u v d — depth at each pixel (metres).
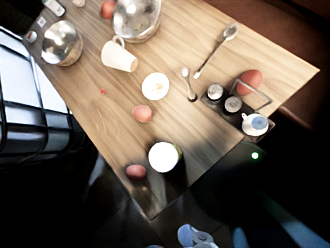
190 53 0.515
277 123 0.830
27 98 0.952
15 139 0.820
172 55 0.535
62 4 0.753
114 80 0.601
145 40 0.545
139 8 0.576
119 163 0.553
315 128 0.600
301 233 0.375
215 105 0.467
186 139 0.487
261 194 0.650
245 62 0.458
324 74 0.610
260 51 0.448
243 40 0.466
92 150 1.396
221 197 0.841
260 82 0.397
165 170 0.387
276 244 0.380
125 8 0.569
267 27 0.695
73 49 0.592
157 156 0.398
